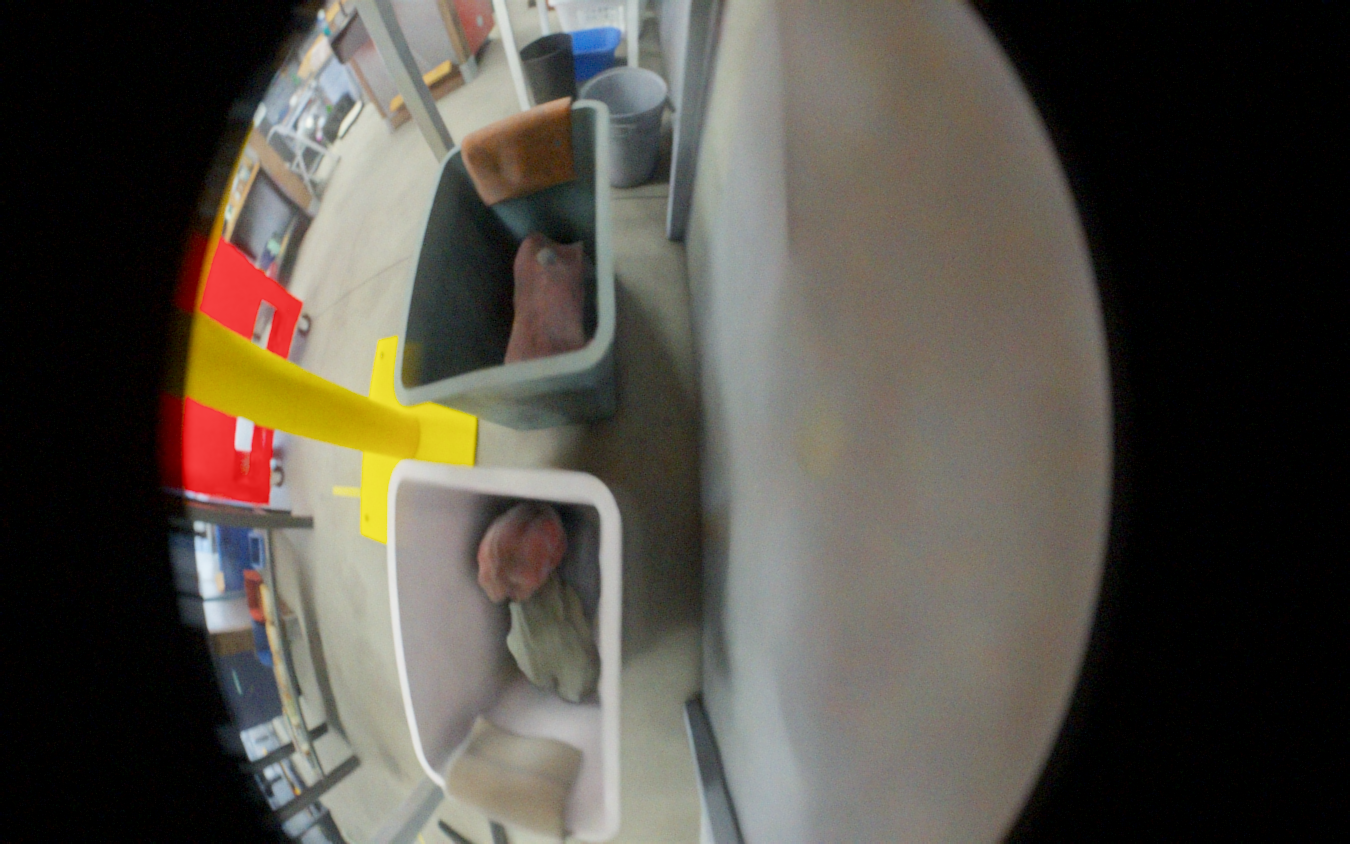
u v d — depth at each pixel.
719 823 0.303
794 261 0.216
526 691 0.543
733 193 0.344
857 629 0.144
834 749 0.140
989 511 0.056
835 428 0.180
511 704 0.490
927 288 0.086
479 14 0.695
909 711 0.083
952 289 0.070
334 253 0.794
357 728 0.570
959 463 0.075
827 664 0.172
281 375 0.206
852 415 0.160
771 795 0.221
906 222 0.090
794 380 0.239
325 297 0.766
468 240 0.484
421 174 0.820
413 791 0.243
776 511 0.284
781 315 0.254
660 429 0.720
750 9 0.162
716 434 0.535
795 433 0.242
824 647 0.180
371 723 0.585
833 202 0.148
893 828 0.058
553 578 0.521
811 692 0.188
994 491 0.054
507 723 0.435
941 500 0.086
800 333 0.222
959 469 0.075
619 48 0.904
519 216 0.556
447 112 0.871
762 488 0.322
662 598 0.680
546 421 0.633
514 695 0.520
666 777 0.625
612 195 0.789
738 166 0.310
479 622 0.502
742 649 0.376
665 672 0.661
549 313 0.526
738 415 0.404
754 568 0.344
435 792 0.275
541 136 0.400
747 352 0.355
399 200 0.808
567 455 0.710
